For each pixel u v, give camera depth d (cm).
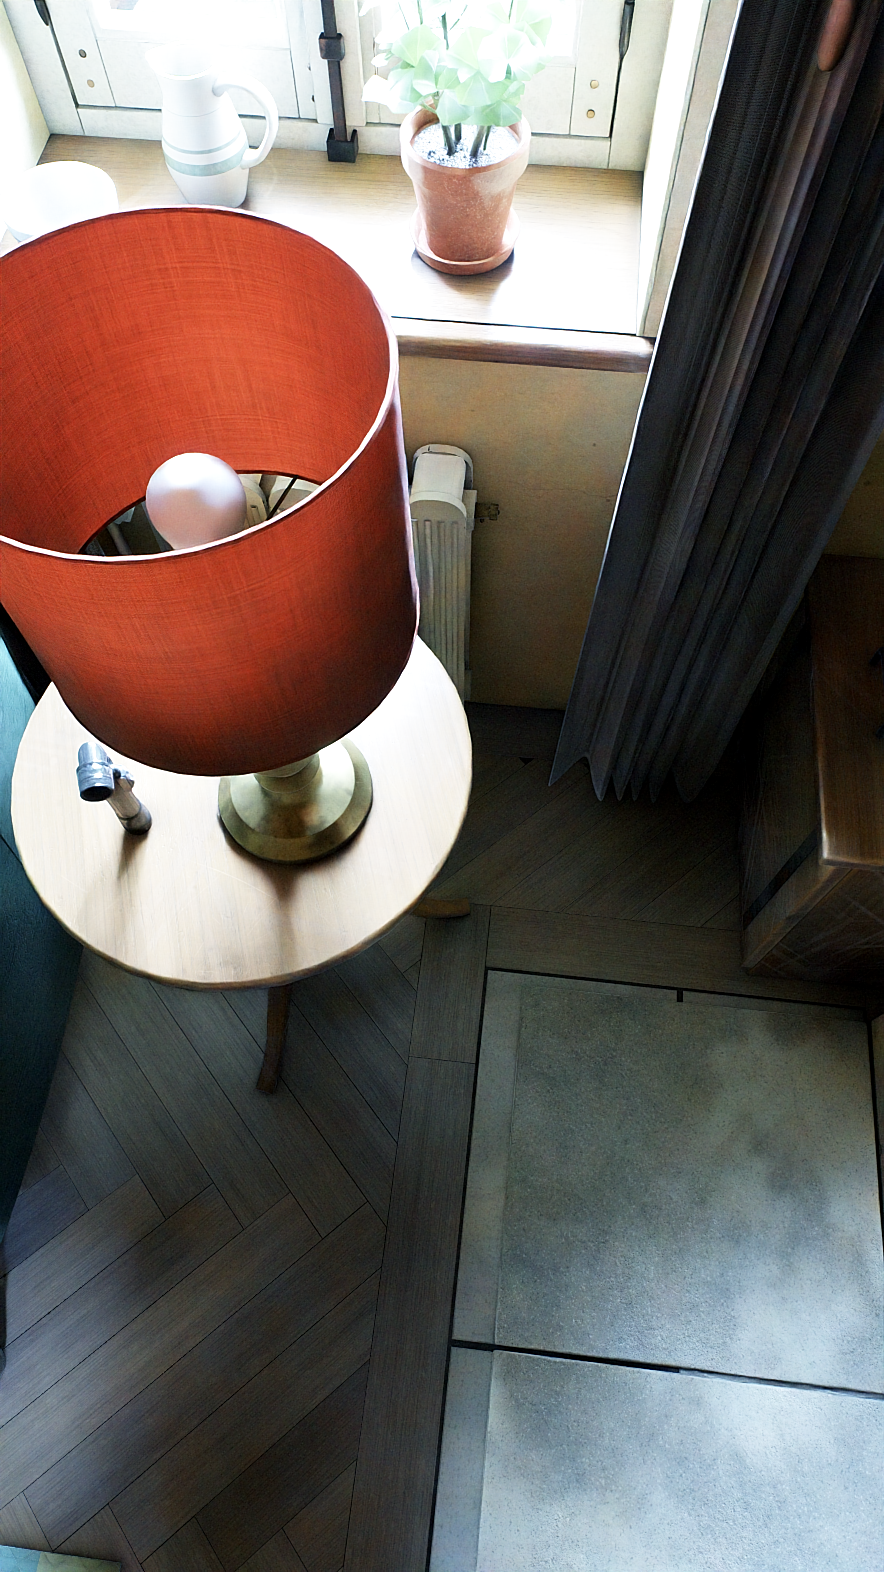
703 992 150.4
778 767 137.4
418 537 118.6
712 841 161.1
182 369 65.9
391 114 111.5
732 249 80.8
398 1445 125.4
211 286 60.5
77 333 60.6
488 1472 123.7
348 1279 133.6
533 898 157.0
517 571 139.2
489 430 116.3
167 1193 138.5
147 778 97.4
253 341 63.9
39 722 100.2
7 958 107.7
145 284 59.9
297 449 72.1
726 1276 133.0
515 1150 140.2
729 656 128.1
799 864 123.0
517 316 103.3
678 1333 130.2
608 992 150.4
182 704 56.2
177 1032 148.2
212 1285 133.4
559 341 101.7
